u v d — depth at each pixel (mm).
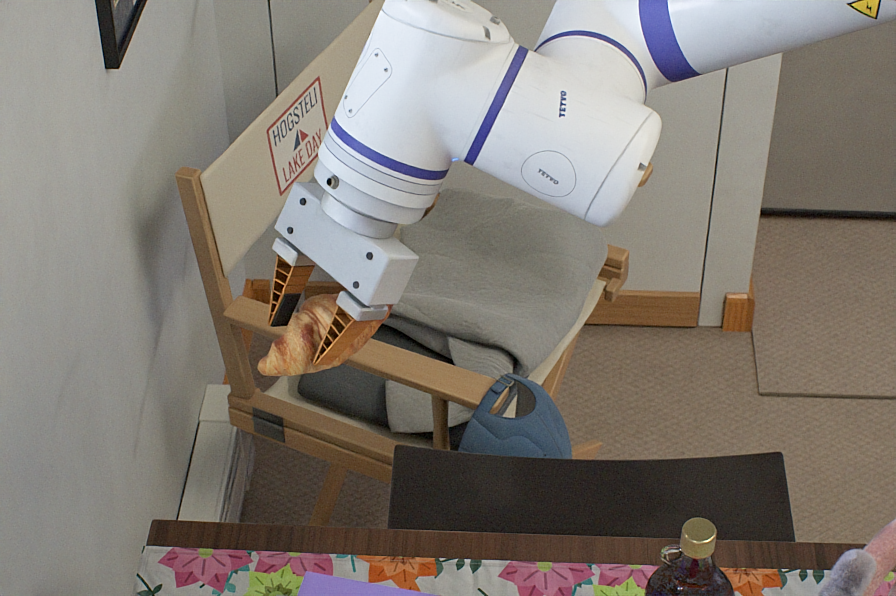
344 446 2278
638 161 1228
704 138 2804
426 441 2328
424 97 1229
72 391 1912
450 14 1214
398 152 1246
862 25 1243
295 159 2296
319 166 1289
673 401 2944
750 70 2705
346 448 2284
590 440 2853
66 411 1888
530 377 2430
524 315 2350
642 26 1300
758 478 1839
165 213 2379
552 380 2567
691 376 2991
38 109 1743
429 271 2480
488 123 1229
